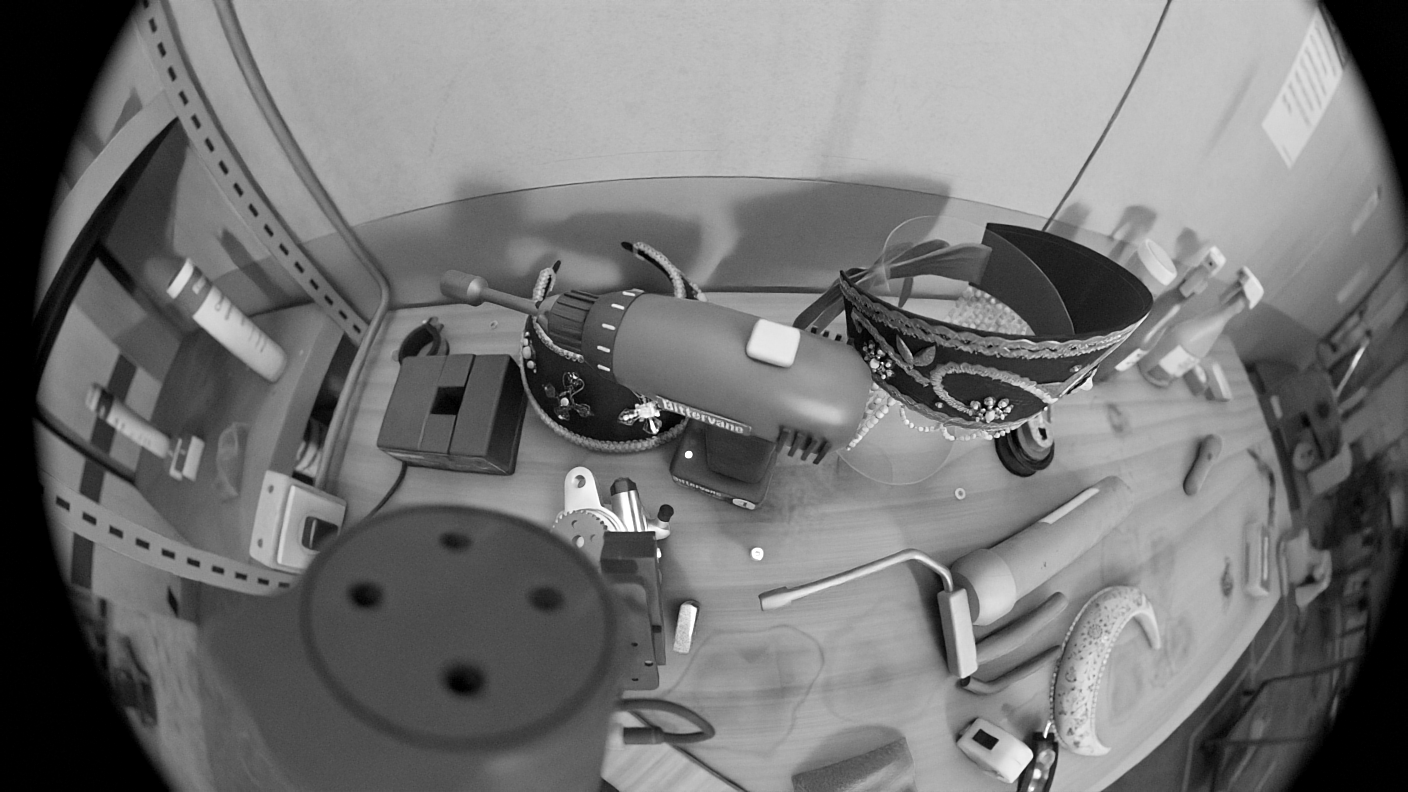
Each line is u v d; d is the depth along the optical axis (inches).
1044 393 7.01
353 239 13.61
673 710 4.03
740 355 7.14
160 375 22.34
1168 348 15.16
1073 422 15.84
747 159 13.53
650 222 16.03
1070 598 11.56
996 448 15.07
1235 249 12.77
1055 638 10.77
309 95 7.30
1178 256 15.02
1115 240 15.18
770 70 10.47
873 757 8.90
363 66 7.48
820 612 12.06
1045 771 6.36
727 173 14.07
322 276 15.74
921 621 11.74
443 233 15.13
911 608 12.01
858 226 16.36
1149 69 6.84
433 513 2.58
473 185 13.25
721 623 11.84
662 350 7.34
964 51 9.04
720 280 19.41
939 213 15.41
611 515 10.22
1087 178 12.34
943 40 8.86
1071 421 15.87
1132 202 12.74
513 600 2.15
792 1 8.39
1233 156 7.65
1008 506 13.84
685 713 4.11
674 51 9.81
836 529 13.56
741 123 12.21
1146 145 9.81
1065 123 10.39
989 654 9.89
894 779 8.05
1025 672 9.79
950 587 10.89
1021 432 14.21
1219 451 12.93
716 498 14.07
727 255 17.93
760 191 14.83
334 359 23.62
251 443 11.36
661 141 12.72
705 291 20.09
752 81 10.82
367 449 13.99
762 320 7.14
